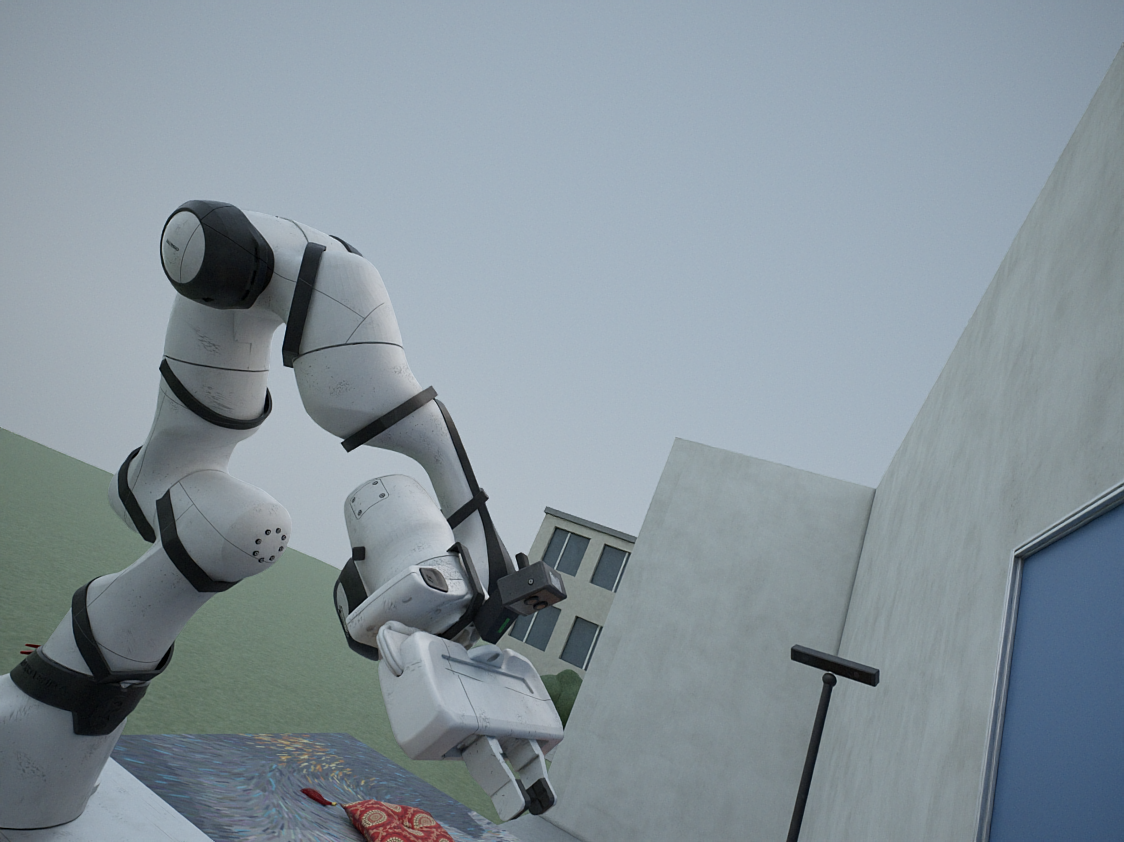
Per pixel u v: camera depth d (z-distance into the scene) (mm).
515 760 432
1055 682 944
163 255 548
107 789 690
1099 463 1292
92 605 623
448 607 447
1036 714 975
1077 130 2161
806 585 5182
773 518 5532
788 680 4876
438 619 448
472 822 1179
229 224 537
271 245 561
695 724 4907
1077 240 1832
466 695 378
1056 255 2000
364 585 514
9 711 576
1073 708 874
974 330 3000
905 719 2277
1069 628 949
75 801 607
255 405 689
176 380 633
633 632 5386
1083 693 859
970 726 1609
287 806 890
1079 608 936
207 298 559
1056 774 869
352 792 1055
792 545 5372
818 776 4076
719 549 5531
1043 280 2068
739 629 5159
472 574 469
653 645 5287
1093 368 1457
